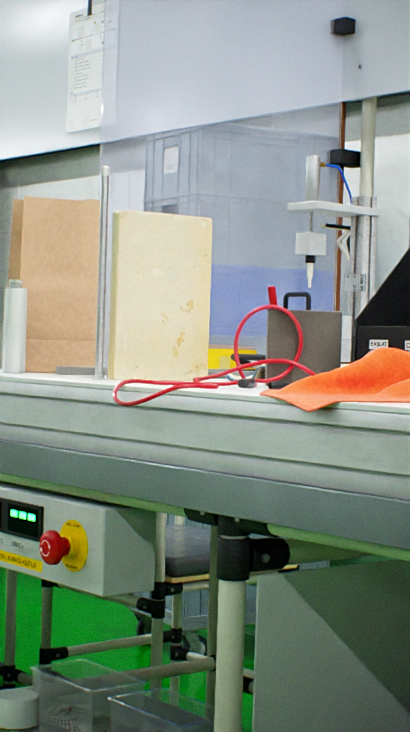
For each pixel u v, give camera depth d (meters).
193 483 1.339
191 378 1.694
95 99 3.174
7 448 1.622
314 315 1.580
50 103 3.331
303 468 1.235
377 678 1.438
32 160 6.806
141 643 3.675
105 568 1.483
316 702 1.380
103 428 1.478
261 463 1.280
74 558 1.523
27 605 5.341
